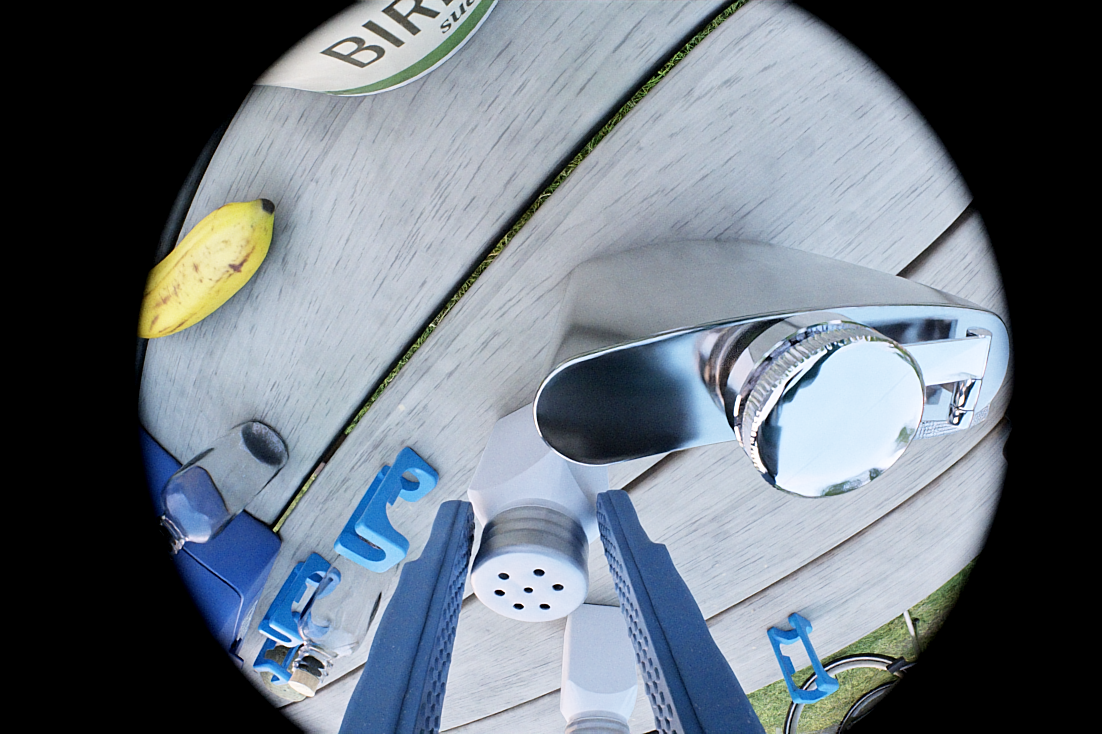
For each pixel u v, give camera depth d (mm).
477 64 137
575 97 142
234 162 151
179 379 203
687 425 67
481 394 200
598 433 68
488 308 180
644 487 224
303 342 190
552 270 171
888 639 1531
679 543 242
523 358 190
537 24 130
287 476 231
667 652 75
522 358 190
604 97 141
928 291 66
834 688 226
